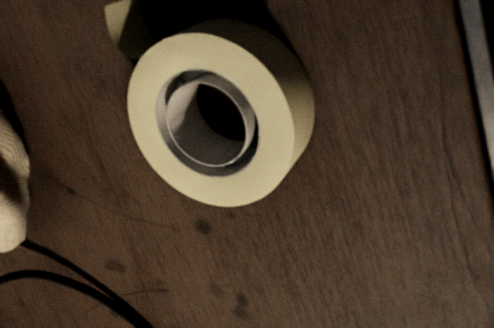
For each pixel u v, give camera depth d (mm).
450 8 136
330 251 184
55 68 200
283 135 149
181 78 166
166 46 152
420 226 165
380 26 144
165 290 230
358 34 148
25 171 231
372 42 147
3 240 225
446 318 176
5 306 293
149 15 173
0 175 213
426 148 154
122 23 164
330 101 160
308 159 172
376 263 178
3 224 217
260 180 159
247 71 144
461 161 151
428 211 162
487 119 145
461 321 174
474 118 146
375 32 145
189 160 171
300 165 174
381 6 142
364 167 165
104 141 206
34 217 246
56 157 222
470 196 154
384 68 149
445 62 141
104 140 206
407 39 143
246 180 161
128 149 203
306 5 150
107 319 257
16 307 288
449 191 157
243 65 144
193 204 201
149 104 164
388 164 161
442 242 165
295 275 195
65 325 276
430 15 138
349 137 162
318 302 196
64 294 264
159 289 231
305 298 198
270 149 152
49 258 256
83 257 244
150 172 203
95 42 187
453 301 172
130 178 209
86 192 224
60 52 196
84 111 204
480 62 140
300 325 205
